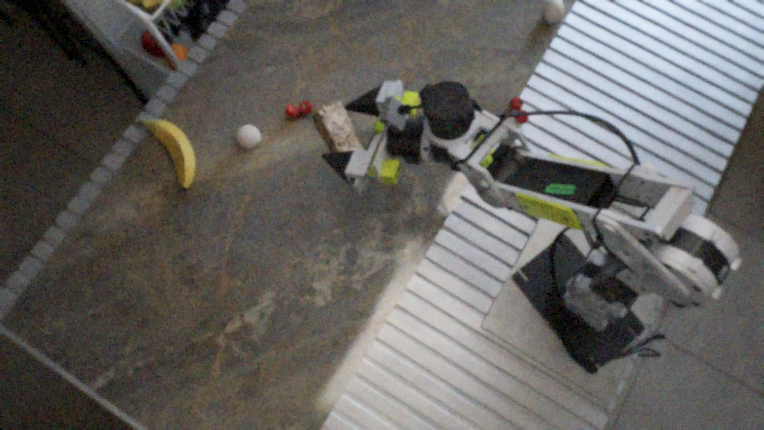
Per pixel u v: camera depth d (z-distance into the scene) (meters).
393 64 1.052
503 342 0.912
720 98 1.036
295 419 0.877
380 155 0.742
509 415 0.880
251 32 1.070
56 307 0.923
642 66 1.054
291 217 0.968
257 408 0.881
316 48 1.060
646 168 0.549
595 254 0.771
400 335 0.926
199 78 1.042
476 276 0.942
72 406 1.570
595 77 1.047
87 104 1.830
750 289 1.670
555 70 1.051
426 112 0.658
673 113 1.035
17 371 1.595
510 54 1.059
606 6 1.090
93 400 1.574
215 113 1.022
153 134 1.010
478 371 0.899
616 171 0.573
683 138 1.013
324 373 0.896
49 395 1.577
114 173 1.002
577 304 0.785
